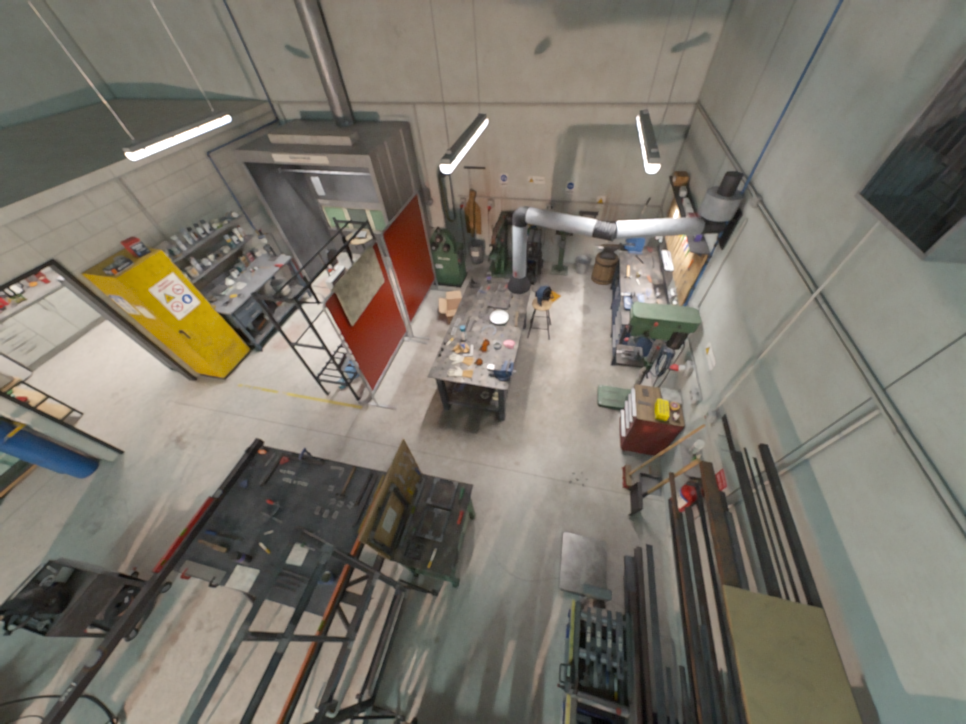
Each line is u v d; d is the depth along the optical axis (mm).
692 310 3445
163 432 4708
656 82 4579
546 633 3102
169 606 3377
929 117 1320
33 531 3918
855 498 1567
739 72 3462
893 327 1505
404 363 5343
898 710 1291
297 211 6341
